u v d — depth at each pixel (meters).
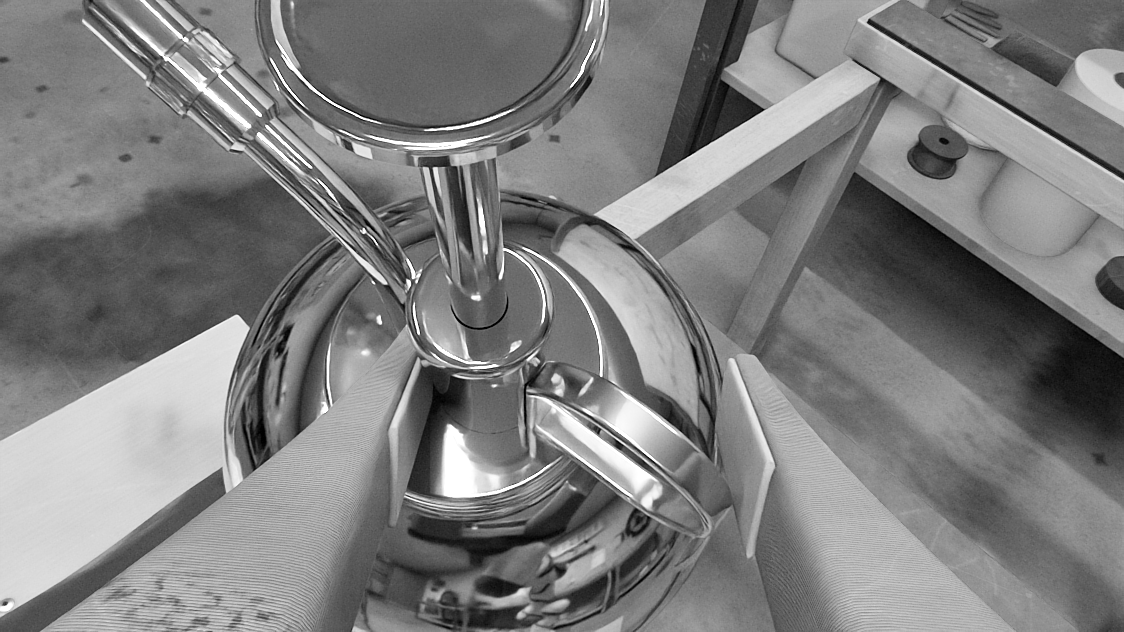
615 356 0.165
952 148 1.238
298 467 0.099
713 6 1.260
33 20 1.653
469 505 0.144
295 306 0.173
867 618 0.084
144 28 0.108
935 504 1.253
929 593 0.088
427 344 0.114
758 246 1.527
